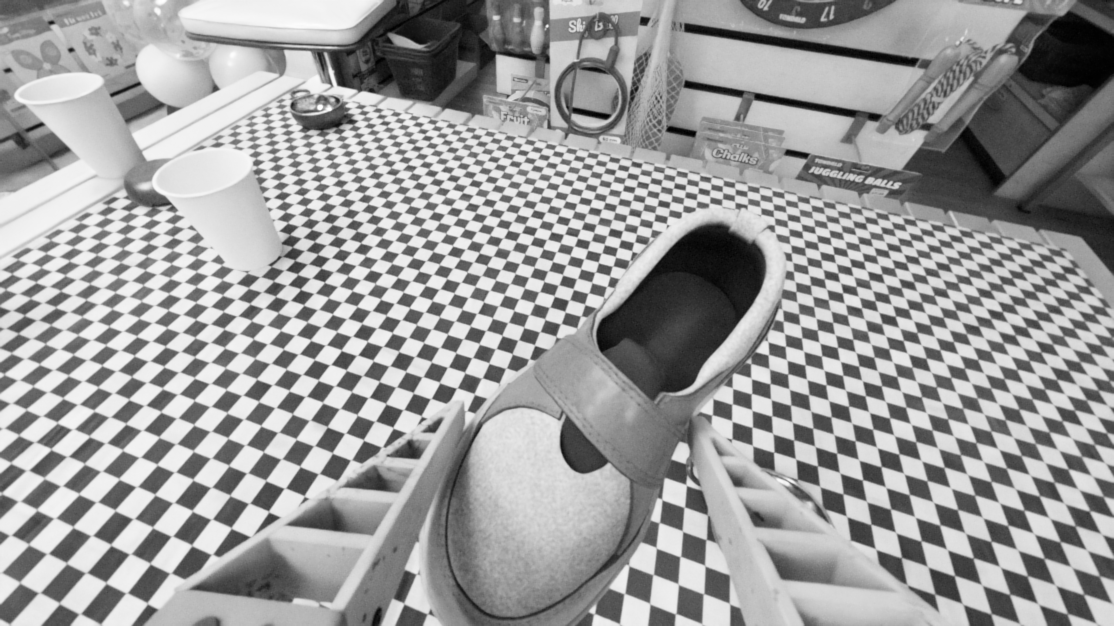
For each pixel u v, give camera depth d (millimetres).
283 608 70
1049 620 295
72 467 332
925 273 526
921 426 388
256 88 786
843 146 868
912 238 572
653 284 165
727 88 861
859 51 763
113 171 575
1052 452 377
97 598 279
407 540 95
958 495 348
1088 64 2128
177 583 287
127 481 328
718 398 398
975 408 403
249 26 977
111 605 277
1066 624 293
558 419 115
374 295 463
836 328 461
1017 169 1874
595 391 109
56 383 379
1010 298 504
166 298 448
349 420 368
